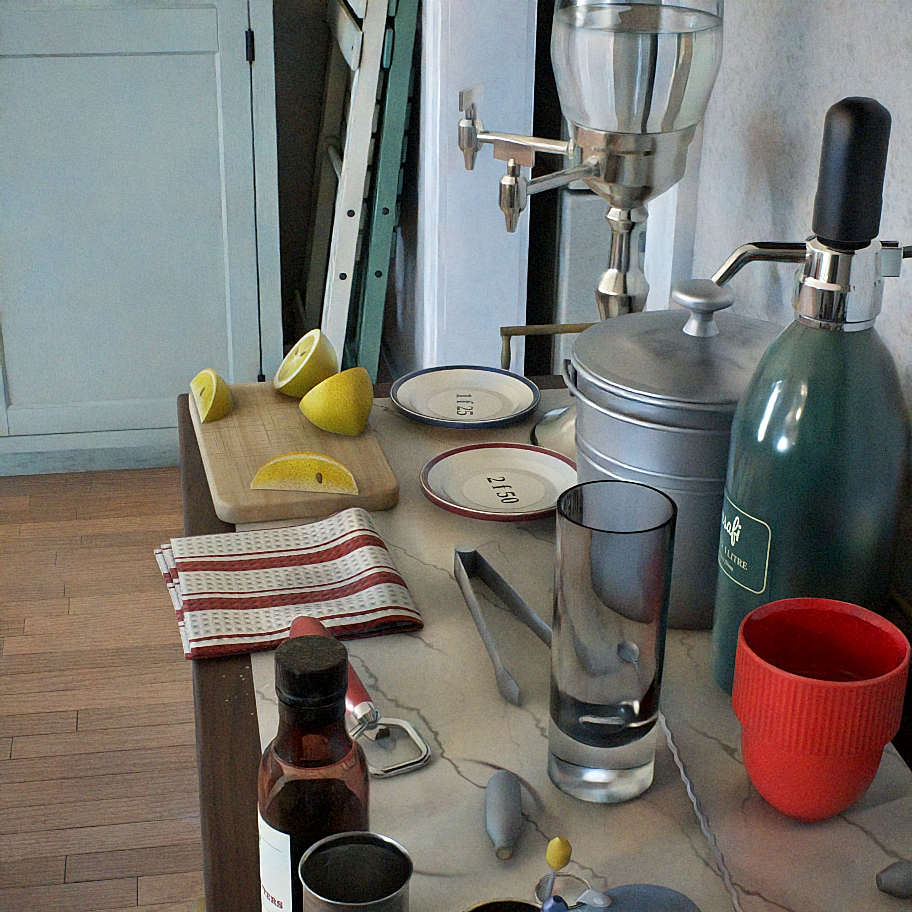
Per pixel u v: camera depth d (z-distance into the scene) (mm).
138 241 2984
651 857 838
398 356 3338
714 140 1351
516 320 2760
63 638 2669
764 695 824
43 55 2818
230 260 3021
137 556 2920
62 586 2820
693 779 898
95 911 2082
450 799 879
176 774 2344
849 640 877
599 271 2764
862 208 852
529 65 2589
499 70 2581
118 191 2940
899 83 1007
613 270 1223
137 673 2579
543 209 2883
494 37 2558
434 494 1171
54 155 2895
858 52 1063
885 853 844
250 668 993
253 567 1091
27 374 3052
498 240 2697
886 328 1045
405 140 2893
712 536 1006
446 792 884
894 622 1059
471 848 842
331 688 712
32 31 2796
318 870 694
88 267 2988
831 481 881
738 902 798
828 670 888
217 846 842
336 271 2949
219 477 1190
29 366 3047
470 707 958
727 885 810
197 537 1124
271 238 3016
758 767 851
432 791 885
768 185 1236
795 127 1176
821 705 809
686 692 976
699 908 804
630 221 1200
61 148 2892
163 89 2880
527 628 1038
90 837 2215
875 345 884
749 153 1272
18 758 2373
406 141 2895
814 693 807
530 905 699
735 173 1305
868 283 867
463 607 1061
